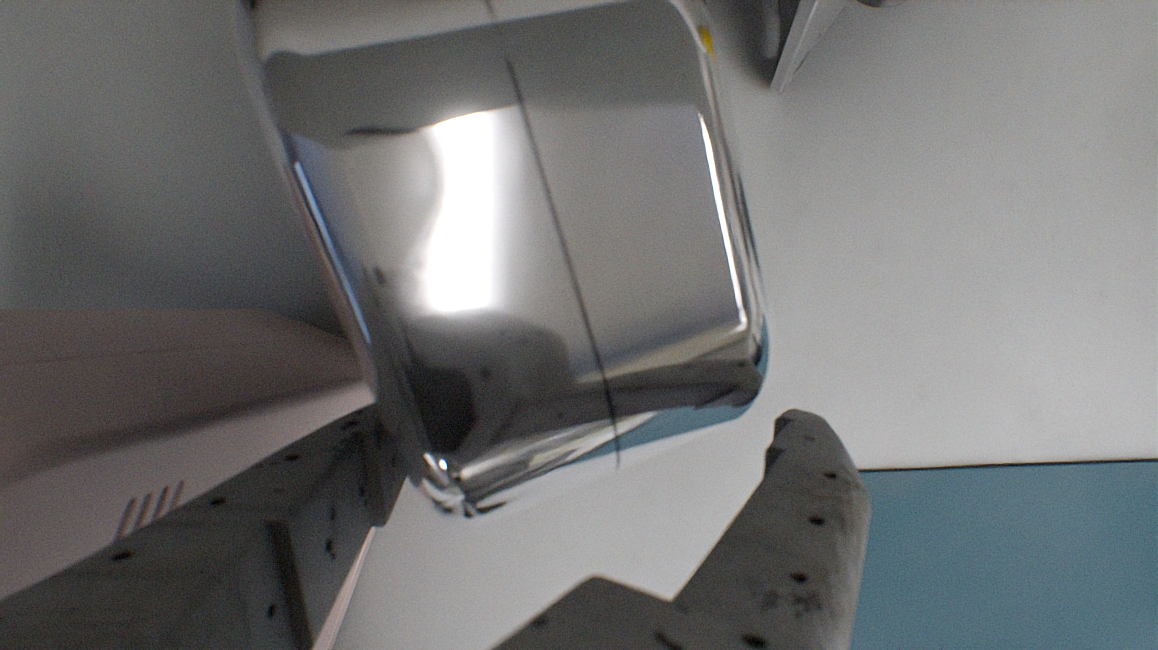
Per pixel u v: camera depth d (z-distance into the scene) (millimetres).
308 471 83
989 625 189
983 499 188
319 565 81
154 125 196
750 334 84
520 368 75
